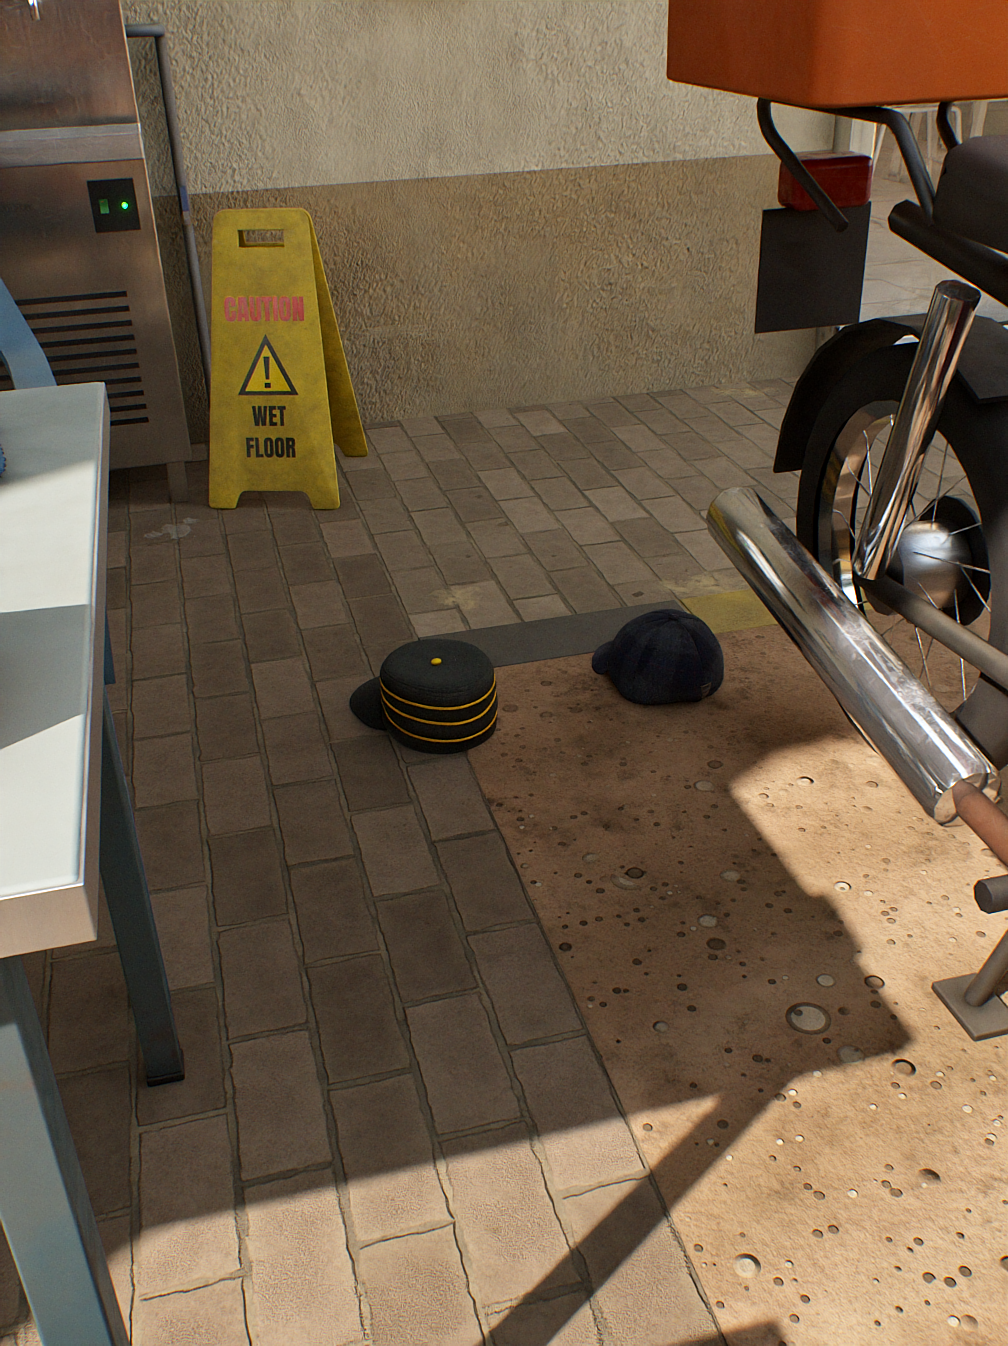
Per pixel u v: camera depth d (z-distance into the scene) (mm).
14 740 589
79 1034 1458
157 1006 1338
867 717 1456
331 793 1868
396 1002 1488
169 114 2873
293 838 1774
